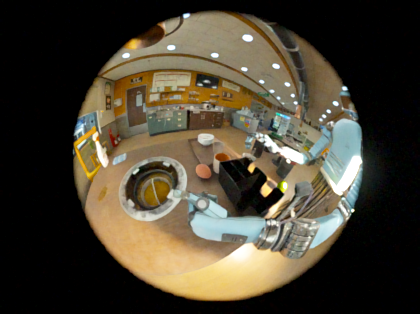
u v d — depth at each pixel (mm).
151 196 324
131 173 287
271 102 5534
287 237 54
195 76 2359
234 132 3651
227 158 427
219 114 3374
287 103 3615
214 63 1604
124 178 240
